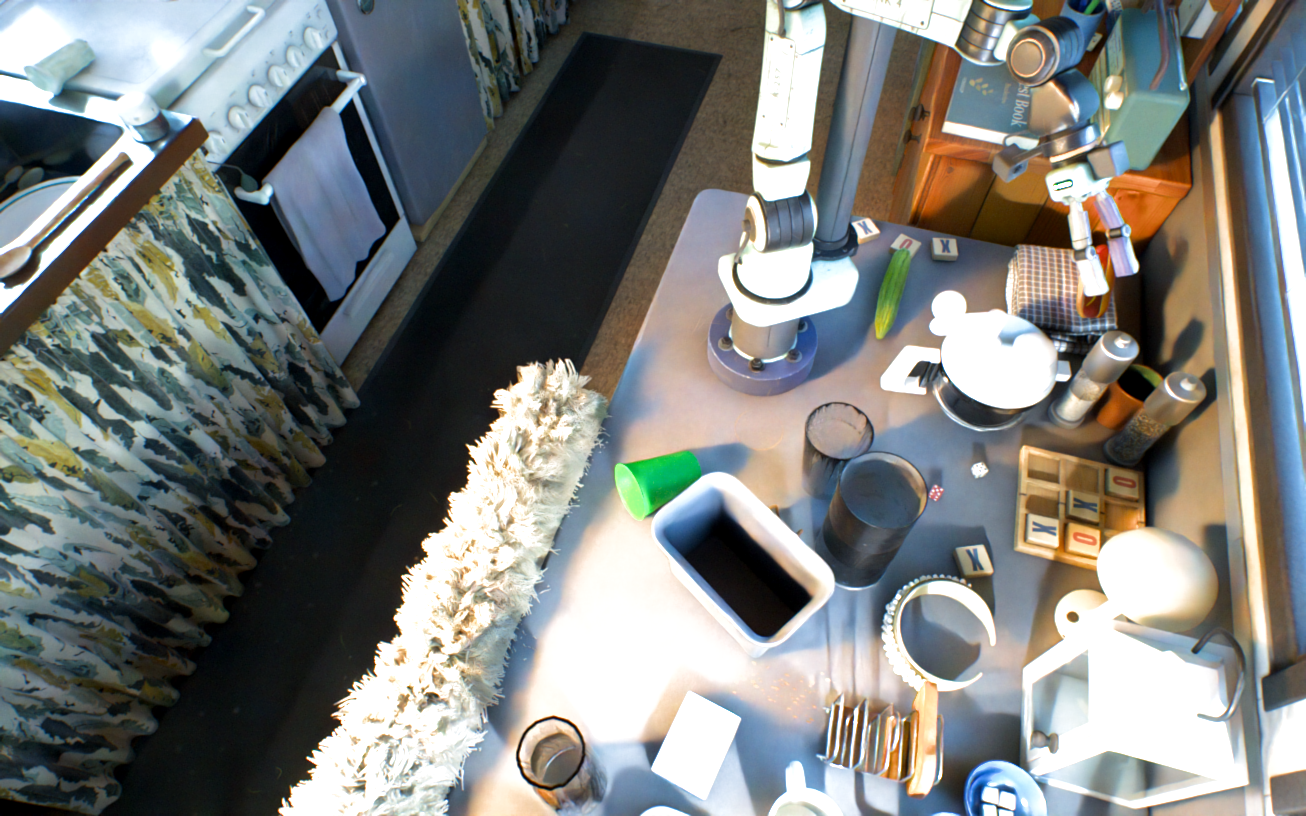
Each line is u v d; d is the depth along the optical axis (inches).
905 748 36.54
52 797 57.51
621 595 41.39
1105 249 48.31
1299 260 37.92
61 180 59.10
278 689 67.91
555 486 42.94
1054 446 45.57
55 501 51.41
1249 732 30.11
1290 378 35.88
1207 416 39.72
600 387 84.39
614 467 45.52
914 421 46.71
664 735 37.61
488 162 104.27
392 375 85.63
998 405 43.07
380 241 85.78
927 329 50.39
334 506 77.25
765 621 40.29
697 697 37.53
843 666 39.14
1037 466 44.45
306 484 77.52
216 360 63.31
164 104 57.39
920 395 47.69
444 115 91.79
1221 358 39.50
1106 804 35.56
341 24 73.10
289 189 66.15
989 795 35.22
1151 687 29.19
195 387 60.90
